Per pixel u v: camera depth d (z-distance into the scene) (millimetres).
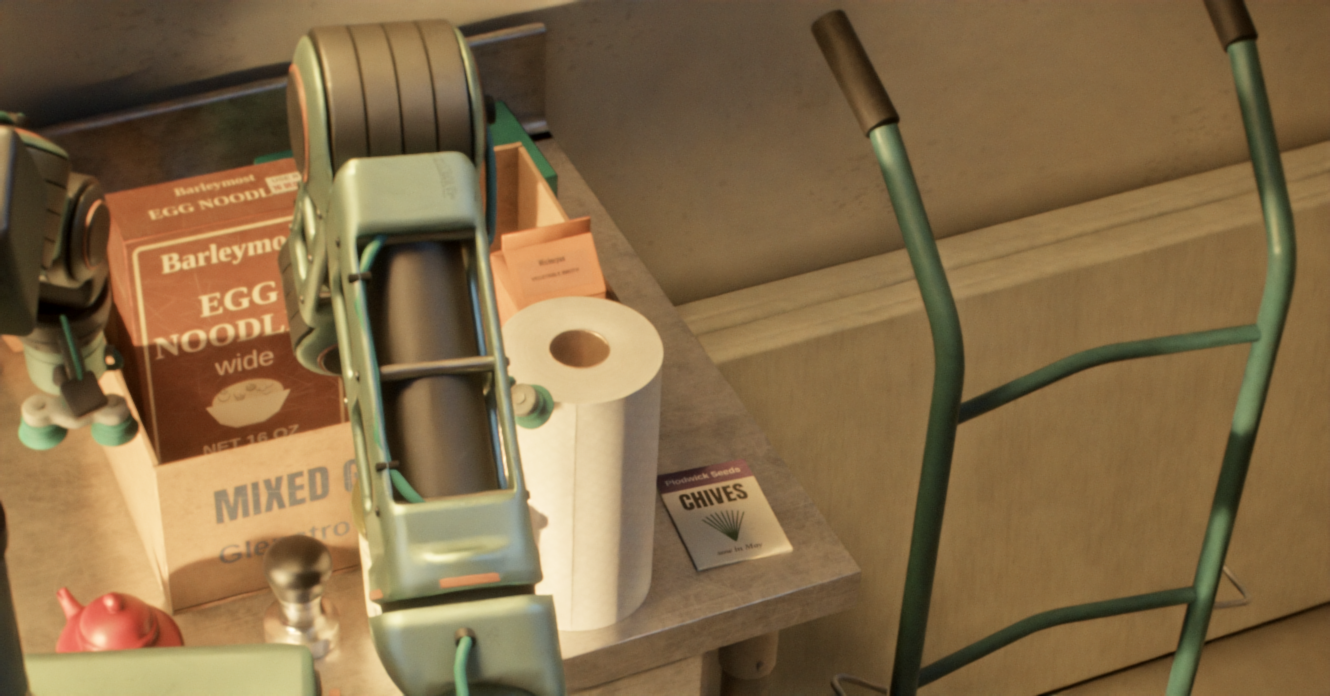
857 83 2248
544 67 2581
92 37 2397
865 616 3168
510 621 1390
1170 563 3349
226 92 2450
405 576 1391
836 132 2857
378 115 1416
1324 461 3367
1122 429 3178
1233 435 2515
